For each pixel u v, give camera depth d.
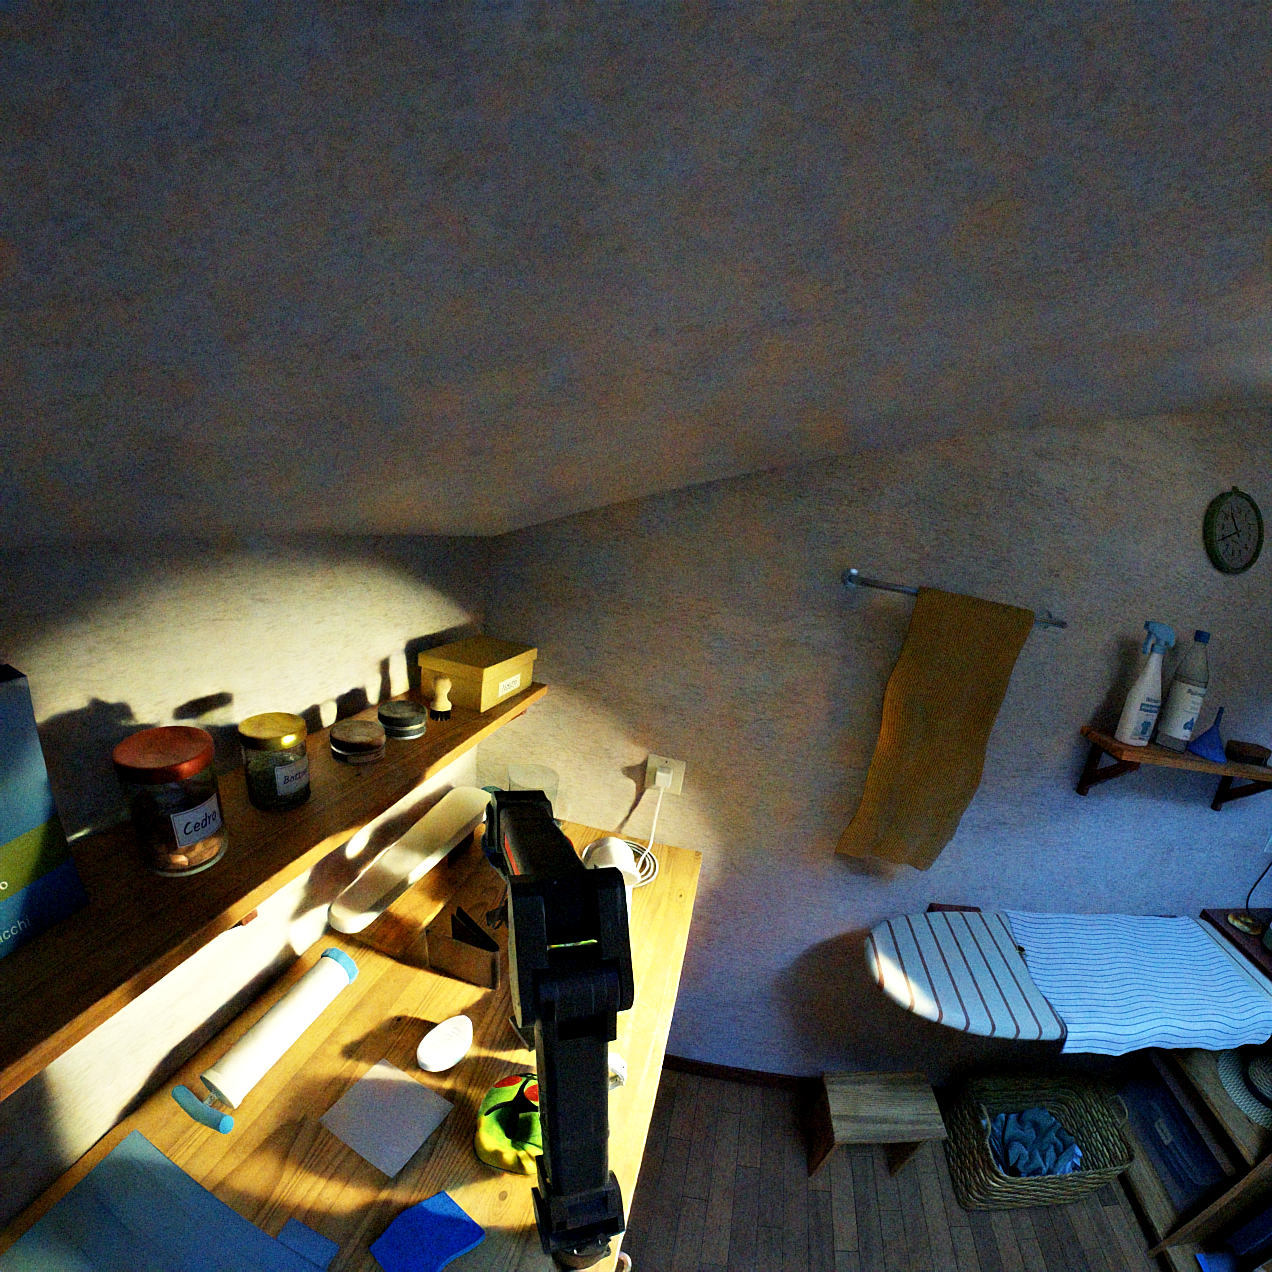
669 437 0.567
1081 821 0.940
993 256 0.214
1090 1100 0.910
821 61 0.094
